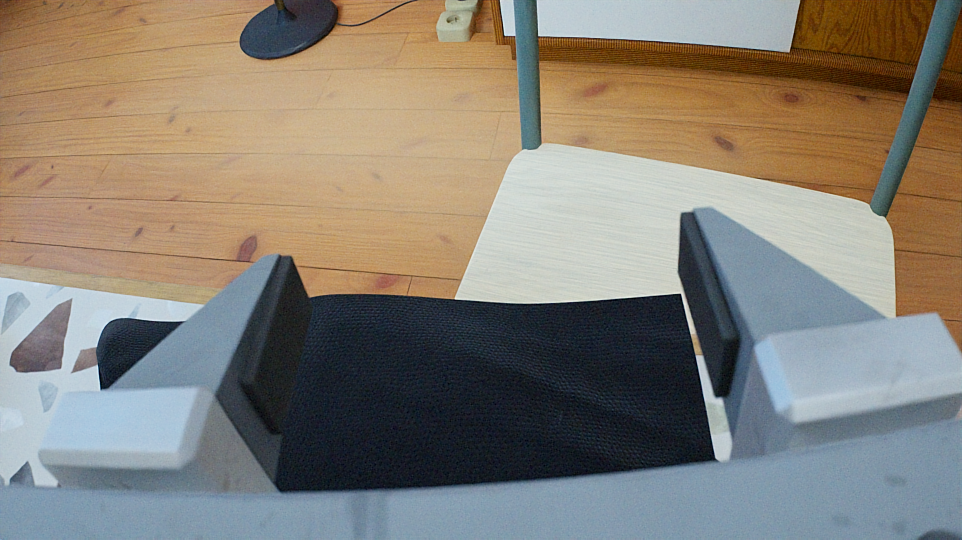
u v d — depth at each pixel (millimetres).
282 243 1261
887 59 1215
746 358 76
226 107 1529
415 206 1269
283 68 1583
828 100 1304
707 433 209
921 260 1060
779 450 65
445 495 57
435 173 1310
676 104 1341
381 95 1467
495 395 206
